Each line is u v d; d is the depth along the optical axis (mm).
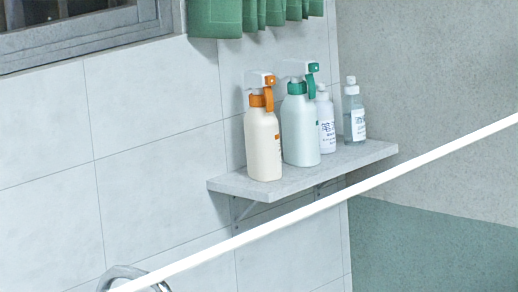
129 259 2251
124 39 2211
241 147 2414
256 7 2265
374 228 2619
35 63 2086
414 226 2544
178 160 2304
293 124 2373
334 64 2572
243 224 2444
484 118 2364
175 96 2279
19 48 2069
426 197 2505
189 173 2327
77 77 2119
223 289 2428
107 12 2187
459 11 2347
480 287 2465
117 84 2182
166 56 2252
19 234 2076
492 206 2399
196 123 2324
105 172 2187
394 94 2500
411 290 2589
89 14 2172
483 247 2437
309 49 2514
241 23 2242
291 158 2400
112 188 2203
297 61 2347
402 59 2465
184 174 2319
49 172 2103
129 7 2220
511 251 2393
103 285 2087
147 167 2254
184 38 2277
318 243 2607
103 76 2158
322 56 2544
